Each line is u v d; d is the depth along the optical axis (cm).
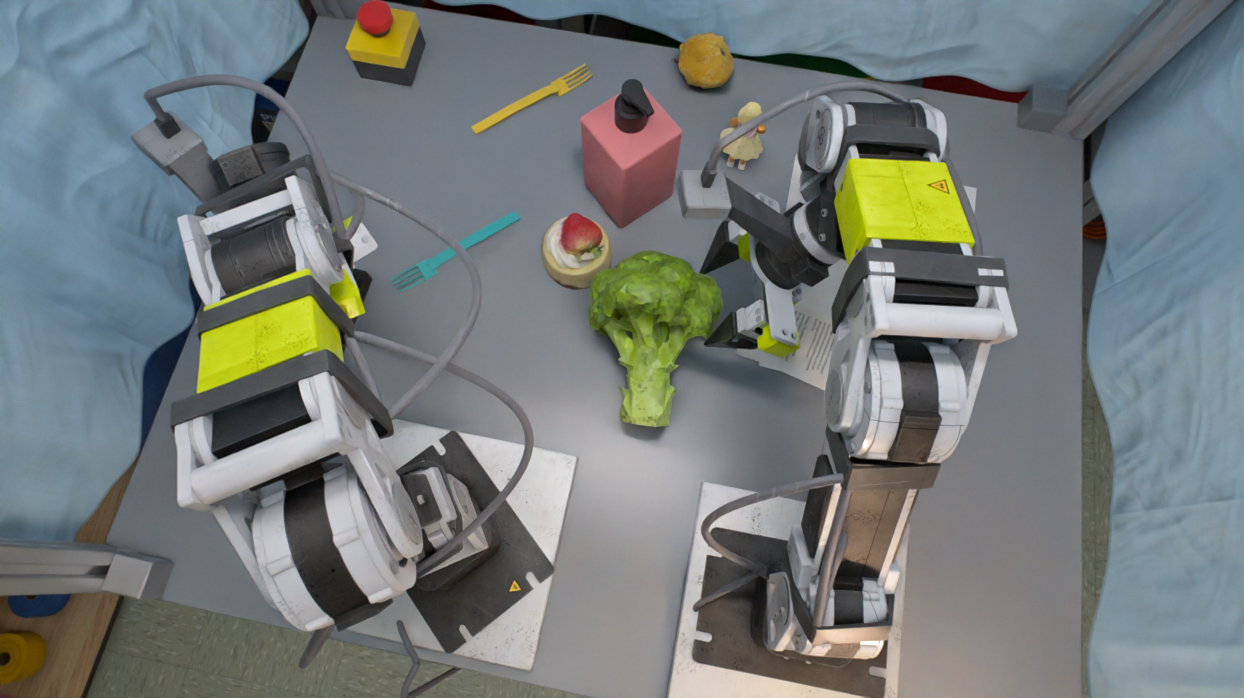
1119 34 77.5
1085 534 149.8
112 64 64.4
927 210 44.3
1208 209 65.1
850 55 87.1
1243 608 53.6
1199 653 55.6
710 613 67.0
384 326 78.2
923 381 41.9
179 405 34.9
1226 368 59.1
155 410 145.7
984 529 71.0
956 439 42.3
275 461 32.8
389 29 83.6
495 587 67.9
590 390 75.8
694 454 73.6
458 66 88.6
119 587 66.6
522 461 54.0
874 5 79.6
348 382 36.5
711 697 65.7
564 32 90.1
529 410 75.2
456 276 79.9
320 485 36.6
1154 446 67.3
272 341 38.3
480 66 88.6
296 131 86.0
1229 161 64.2
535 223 81.9
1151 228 72.8
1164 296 66.6
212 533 71.6
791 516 70.6
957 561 70.1
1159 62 72.0
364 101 87.2
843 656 53.5
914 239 42.9
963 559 70.2
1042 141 84.6
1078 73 83.7
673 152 73.1
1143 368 68.3
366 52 83.1
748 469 73.1
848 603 52.1
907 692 66.6
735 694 65.7
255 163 49.7
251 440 34.2
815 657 60.5
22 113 56.5
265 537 35.0
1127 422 71.2
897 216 43.9
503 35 90.0
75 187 63.1
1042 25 77.1
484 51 89.3
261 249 44.2
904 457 42.6
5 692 134.2
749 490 72.4
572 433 74.4
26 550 57.4
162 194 71.8
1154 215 73.0
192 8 74.0
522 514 70.9
